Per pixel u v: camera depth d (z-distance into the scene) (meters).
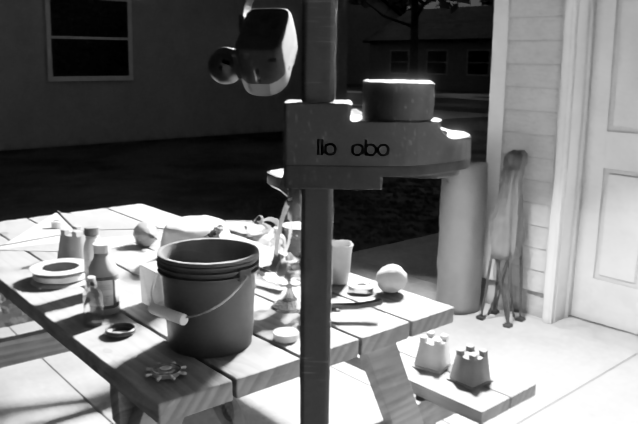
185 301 1.229
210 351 1.250
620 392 2.752
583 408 2.621
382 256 4.758
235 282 1.237
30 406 2.569
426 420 1.850
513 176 3.389
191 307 1.229
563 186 3.373
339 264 1.663
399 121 0.779
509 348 3.201
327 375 0.856
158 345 1.304
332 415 2.564
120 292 1.606
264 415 2.556
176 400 1.096
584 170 3.438
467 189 3.494
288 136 0.780
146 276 1.504
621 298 3.368
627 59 3.201
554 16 3.311
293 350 1.294
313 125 0.777
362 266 4.513
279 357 1.261
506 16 3.498
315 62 0.780
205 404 1.134
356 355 1.356
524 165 3.384
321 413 0.865
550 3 3.314
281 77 0.889
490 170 3.692
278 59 0.869
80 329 1.374
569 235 3.477
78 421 2.472
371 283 1.647
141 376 1.171
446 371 1.930
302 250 0.825
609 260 3.396
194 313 1.231
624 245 3.327
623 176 3.290
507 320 3.461
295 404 2.645
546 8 3.333
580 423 2.507
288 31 0.896
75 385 2.756
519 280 3.517
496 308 3.611
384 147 0.781
